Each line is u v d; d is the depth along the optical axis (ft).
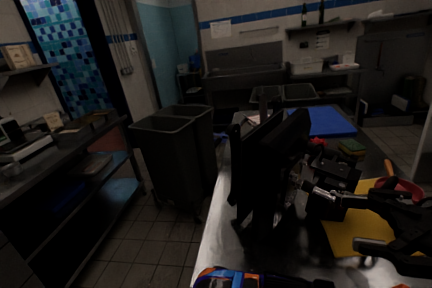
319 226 2.148
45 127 5.950
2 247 3.412
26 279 3.716
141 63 12.010
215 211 2.523
